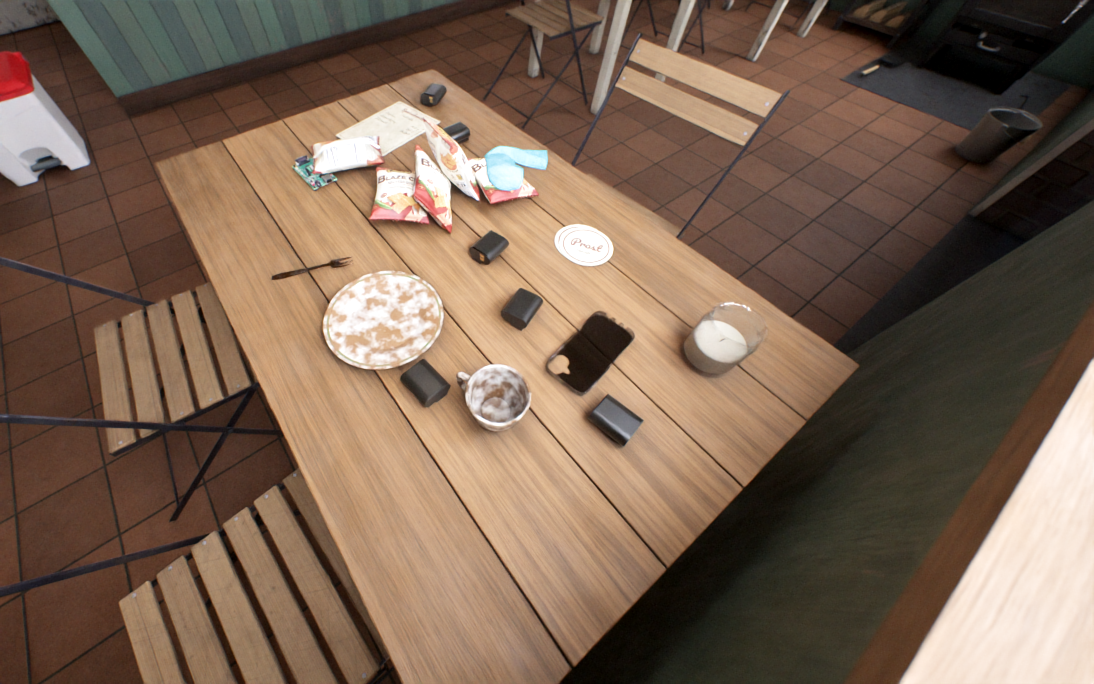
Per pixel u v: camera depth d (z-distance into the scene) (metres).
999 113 2.056
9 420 0.654
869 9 2.867
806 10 3.233
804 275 1.683
